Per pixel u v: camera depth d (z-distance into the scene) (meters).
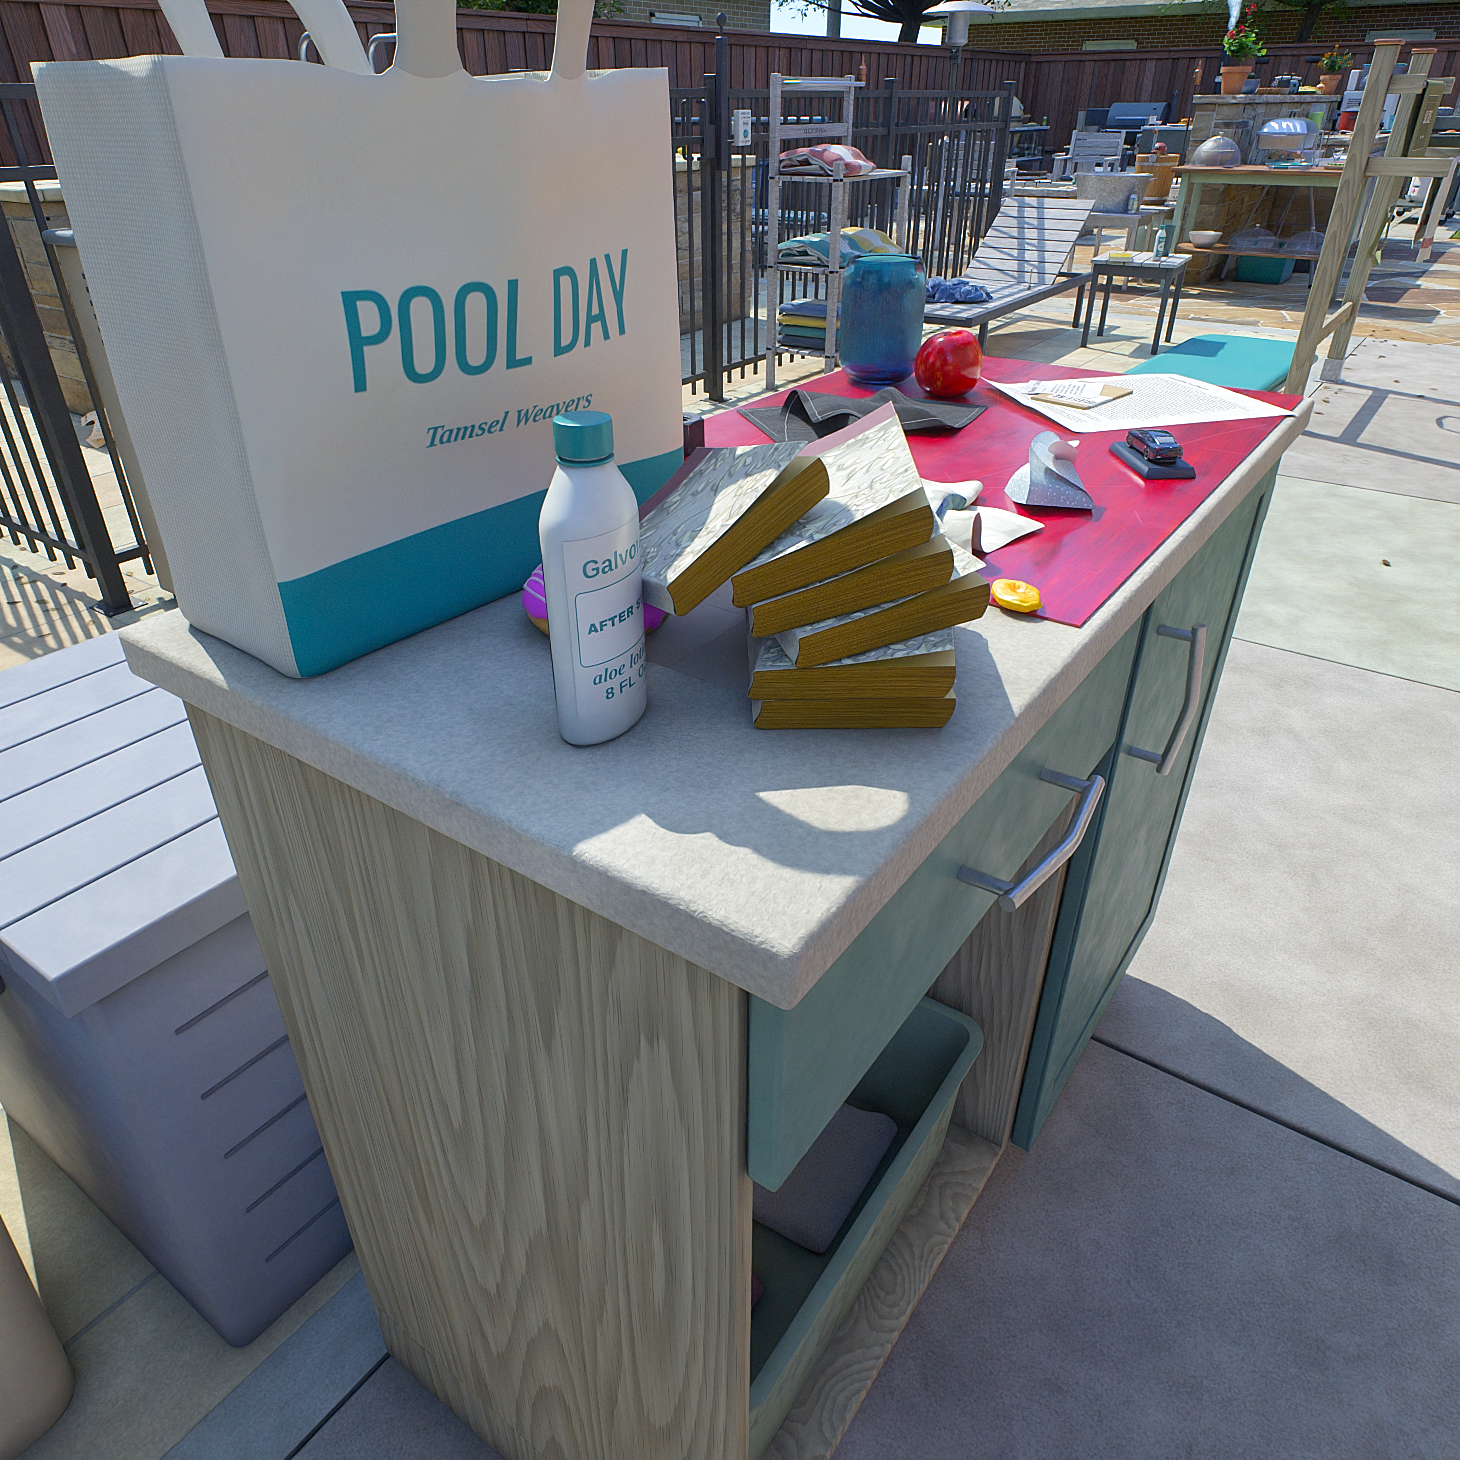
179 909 0.914
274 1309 1.186
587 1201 0.688
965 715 0.592
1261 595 2.932
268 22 7.054
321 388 0.569
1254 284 7.816
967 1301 1.213
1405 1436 1.088
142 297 0.566
